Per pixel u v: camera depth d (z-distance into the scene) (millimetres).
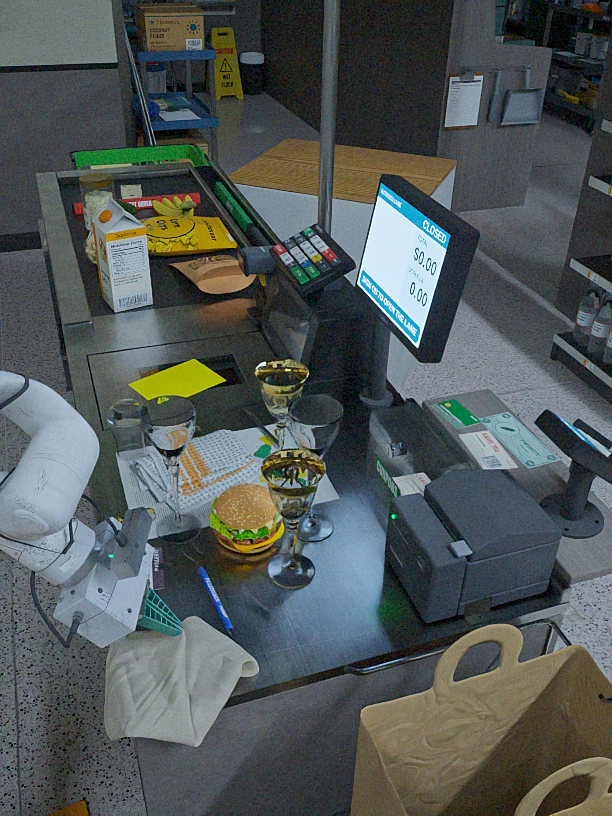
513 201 5085
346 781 1167
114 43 3903
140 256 1786
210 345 1705
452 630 1059
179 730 923
